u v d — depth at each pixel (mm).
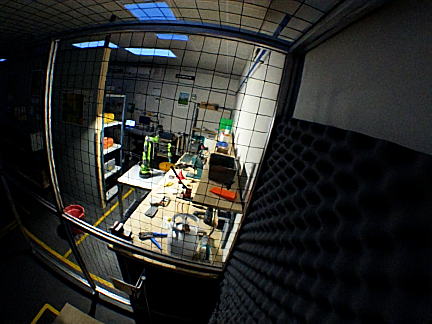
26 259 890
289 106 490
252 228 504
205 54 2964
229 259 677
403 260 64
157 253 735
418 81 86
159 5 1248
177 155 5312
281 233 320
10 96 1723
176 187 1834
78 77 1621
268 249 344
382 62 137
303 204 273
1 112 1843
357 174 151
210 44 2352
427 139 80
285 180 380
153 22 419
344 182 174
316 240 187
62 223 740
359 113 188
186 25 421
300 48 387
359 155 154
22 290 586
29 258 926
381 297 70
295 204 285
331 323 97
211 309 743
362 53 175
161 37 2224
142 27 425
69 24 1438
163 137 4464
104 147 2210
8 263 689
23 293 569
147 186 1896
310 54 367
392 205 99
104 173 2180
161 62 4255
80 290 976
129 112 4737
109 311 920
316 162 238
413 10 64
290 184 331
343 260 131
